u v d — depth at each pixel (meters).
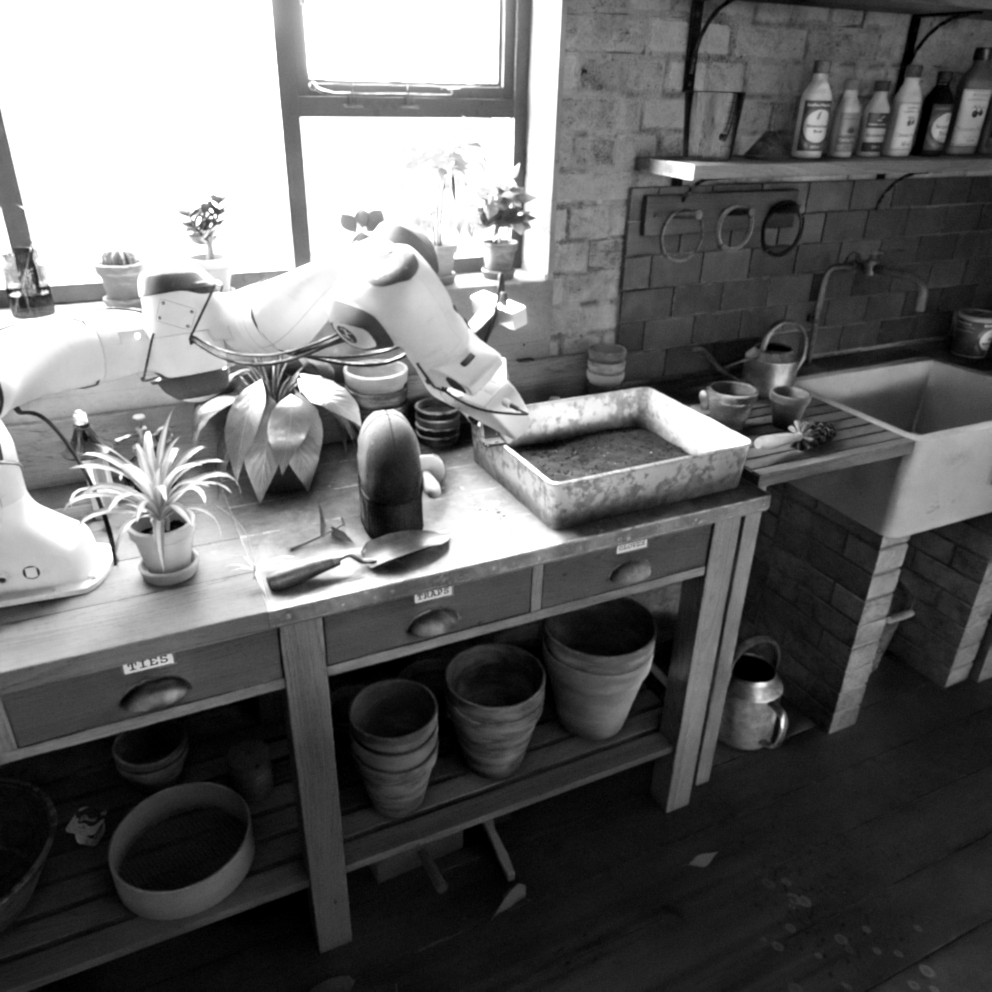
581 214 1.824
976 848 1.913
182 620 1.181
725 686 1.931
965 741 2.229
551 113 1.706
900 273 2.083
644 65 1.737
